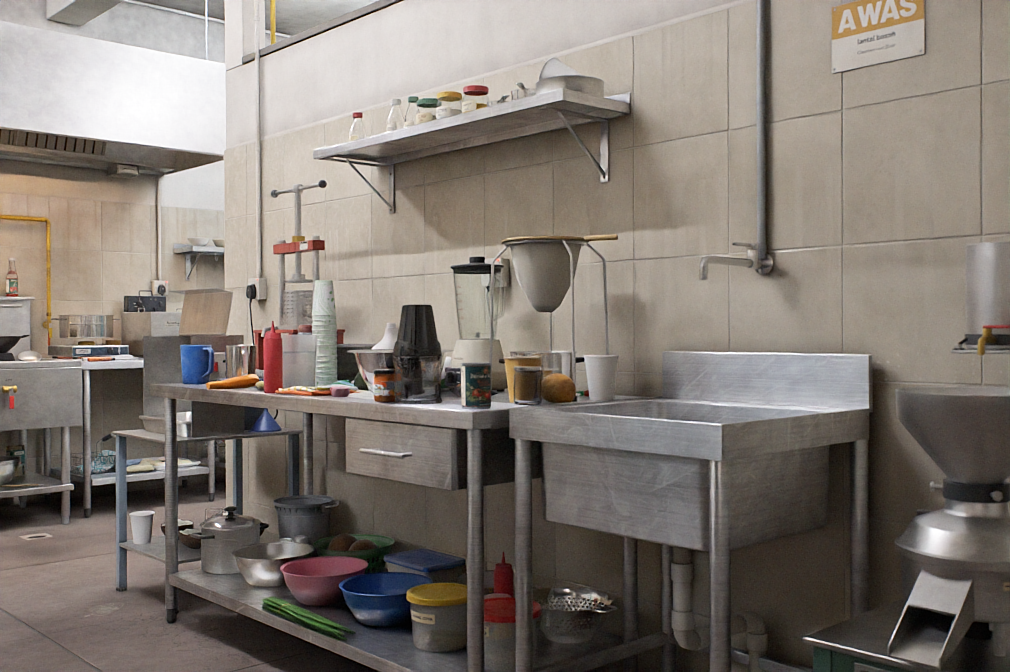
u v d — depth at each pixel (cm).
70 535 487.7
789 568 235.6
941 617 166.7
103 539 477.7
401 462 238.6
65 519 517.4
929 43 210.8
